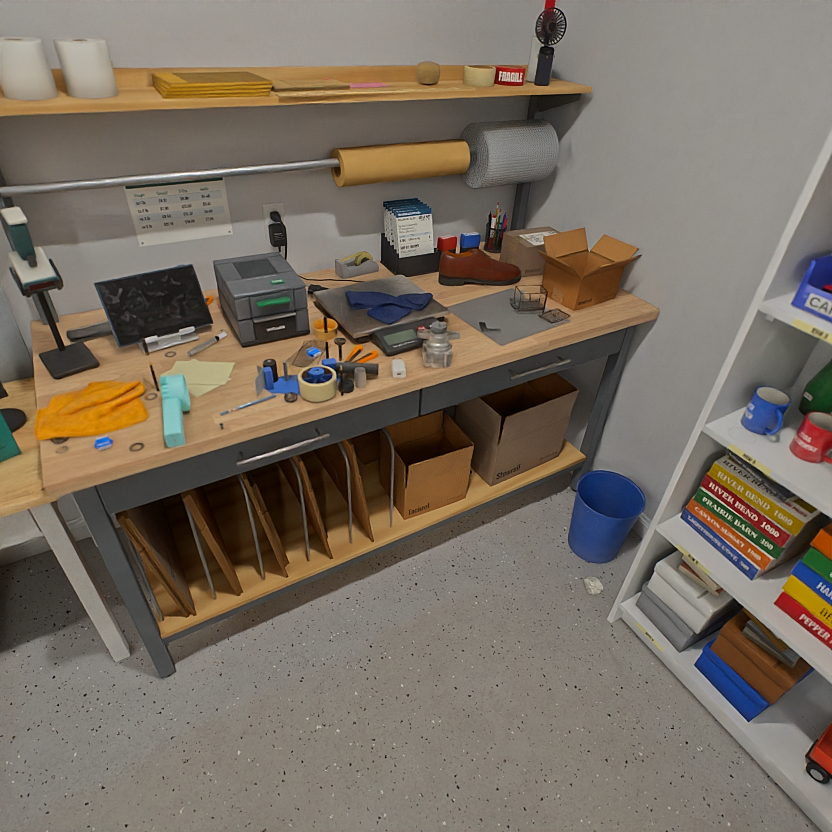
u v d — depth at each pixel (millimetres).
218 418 1306
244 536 1896
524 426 2030
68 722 1608
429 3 1704
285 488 2084
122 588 1428
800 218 1079
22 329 1632
